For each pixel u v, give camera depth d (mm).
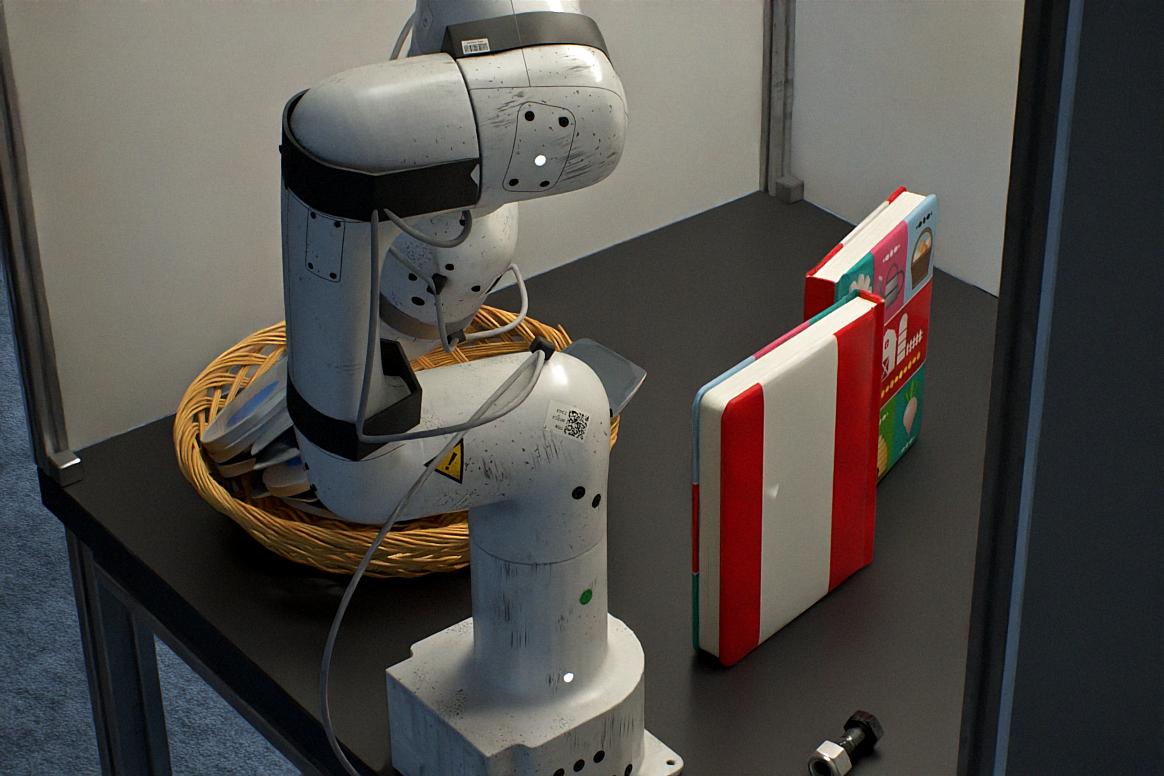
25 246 1666
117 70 1672
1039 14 815
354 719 1512
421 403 1284
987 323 1931
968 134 1930
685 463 1760
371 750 1486
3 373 3447
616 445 1782
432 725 1405
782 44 2053
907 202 1675
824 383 1513
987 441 909
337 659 1564
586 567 1369
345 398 1242
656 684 1539
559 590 1365
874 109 2010
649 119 2018
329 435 1259
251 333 1843
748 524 1503
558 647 1386
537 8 1211
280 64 1757
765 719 1508
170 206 1747
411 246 1419
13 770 2701
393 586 1633
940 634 1581
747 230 2073
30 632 2920
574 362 1336
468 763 1383
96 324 1749
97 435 1791
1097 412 904
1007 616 935
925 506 1709
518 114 1180
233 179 1773
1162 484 955
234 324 1829
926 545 1668
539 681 1397
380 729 1503
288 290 1231
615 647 1447
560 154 1193
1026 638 938
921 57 1944
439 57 1193
